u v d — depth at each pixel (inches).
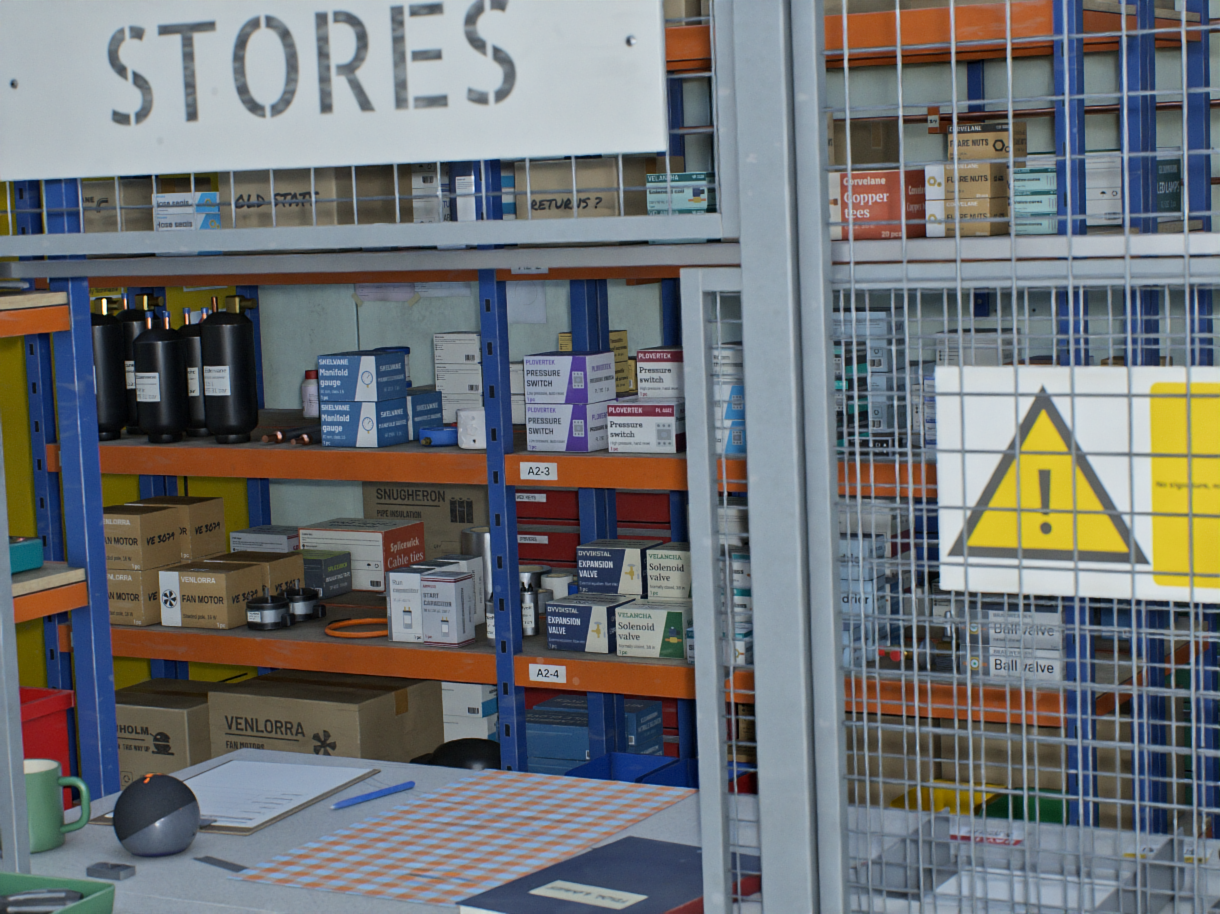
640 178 172.25
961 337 85.63
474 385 196.76
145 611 194.12
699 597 93.29
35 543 128.90
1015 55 181.29
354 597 203.79
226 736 191.41
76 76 102.36
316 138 96.91
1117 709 86.14
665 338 197.19
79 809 123.87
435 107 94.09
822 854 90.23
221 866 112.33
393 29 94.57
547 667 174.75
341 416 183.51
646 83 89.61
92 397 129.09
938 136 255.36
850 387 168.22
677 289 196.22
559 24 91.06
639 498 251.94
